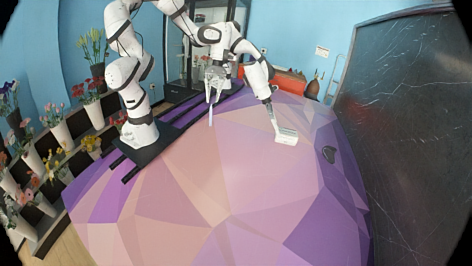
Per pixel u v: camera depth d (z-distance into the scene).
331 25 1.414
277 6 1.581
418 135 0.223
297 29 1.672
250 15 1.805
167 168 0.523
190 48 1.788
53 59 0.448
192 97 1.073
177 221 0.361
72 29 0.552
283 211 0.431
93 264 0.363
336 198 0.470
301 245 0.323
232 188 0.496
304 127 0.923
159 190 0.437
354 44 0.914
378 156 0.473
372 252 0.228
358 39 0.821
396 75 0.378
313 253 0.294
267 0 1.575
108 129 1.133
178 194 0.441
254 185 0.516
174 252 0.279
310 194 0.491
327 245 0.309
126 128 0.529
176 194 0.439
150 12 1.450
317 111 1.208
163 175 0.492
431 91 0.148
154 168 0.509
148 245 0.272
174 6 0.392
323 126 0.979
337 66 1.695
